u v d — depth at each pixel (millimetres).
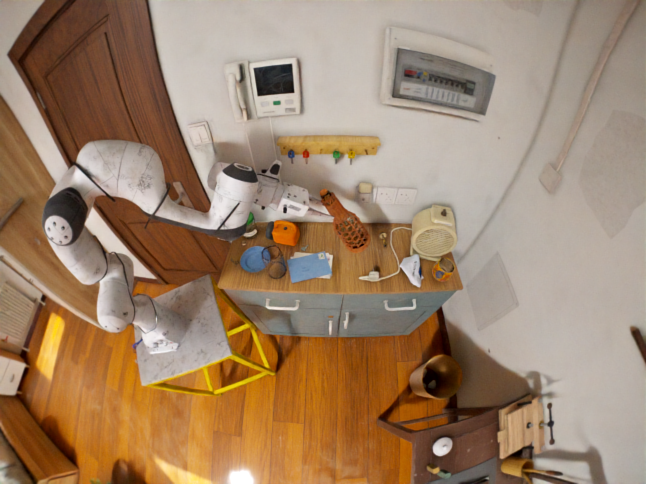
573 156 374
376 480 790
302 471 857
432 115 599
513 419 398
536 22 212
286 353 1373
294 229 892
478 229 1018
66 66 261
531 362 542
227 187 434
